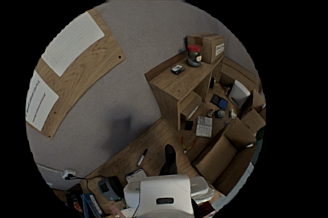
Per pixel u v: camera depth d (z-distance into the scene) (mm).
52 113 200
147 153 572
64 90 200
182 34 310
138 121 569
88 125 359
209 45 233
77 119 304
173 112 423
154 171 491
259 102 231
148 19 194
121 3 97
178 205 58
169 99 357
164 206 61
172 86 323
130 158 591
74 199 498
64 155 338
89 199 386
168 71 383
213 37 223
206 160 403
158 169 490
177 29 276
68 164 392
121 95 379
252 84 327
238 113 428
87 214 222
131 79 357
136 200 117
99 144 480
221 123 471
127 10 133
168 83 339
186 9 172
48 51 78
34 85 93
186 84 305
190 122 457
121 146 638
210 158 397
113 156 665
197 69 328
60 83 177
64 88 197
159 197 70
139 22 194
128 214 332
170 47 343
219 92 585
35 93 108
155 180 86
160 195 72
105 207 390
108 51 220
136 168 538
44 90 138
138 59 312
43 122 176
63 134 284
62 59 136
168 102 389
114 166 593
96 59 215
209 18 237
